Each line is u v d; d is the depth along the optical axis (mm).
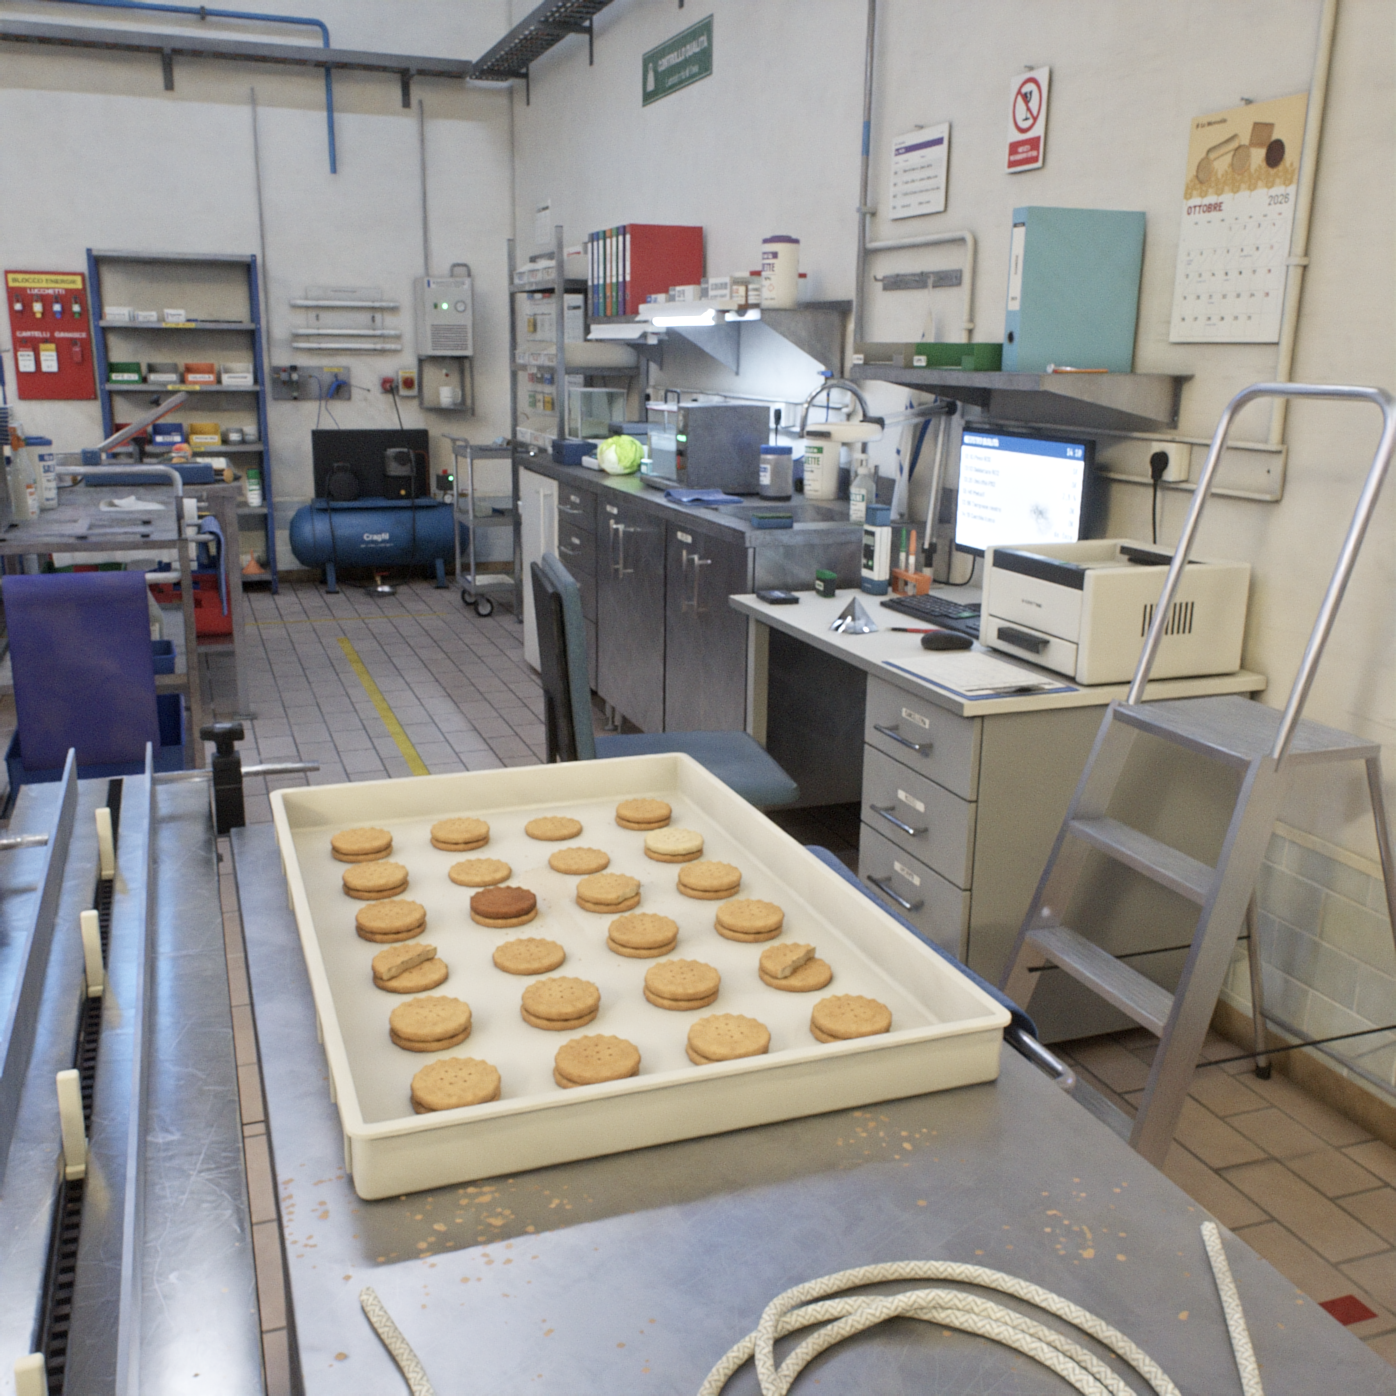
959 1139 810
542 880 1177
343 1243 711
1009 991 2379
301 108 7349
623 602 4490
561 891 1154
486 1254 703
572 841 1269
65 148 7027
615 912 1109
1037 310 2795
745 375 4889
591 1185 761
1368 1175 2349
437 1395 610
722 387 5101
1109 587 2475
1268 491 2576
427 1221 729
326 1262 696
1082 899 2612
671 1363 630
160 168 7191
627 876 1150
